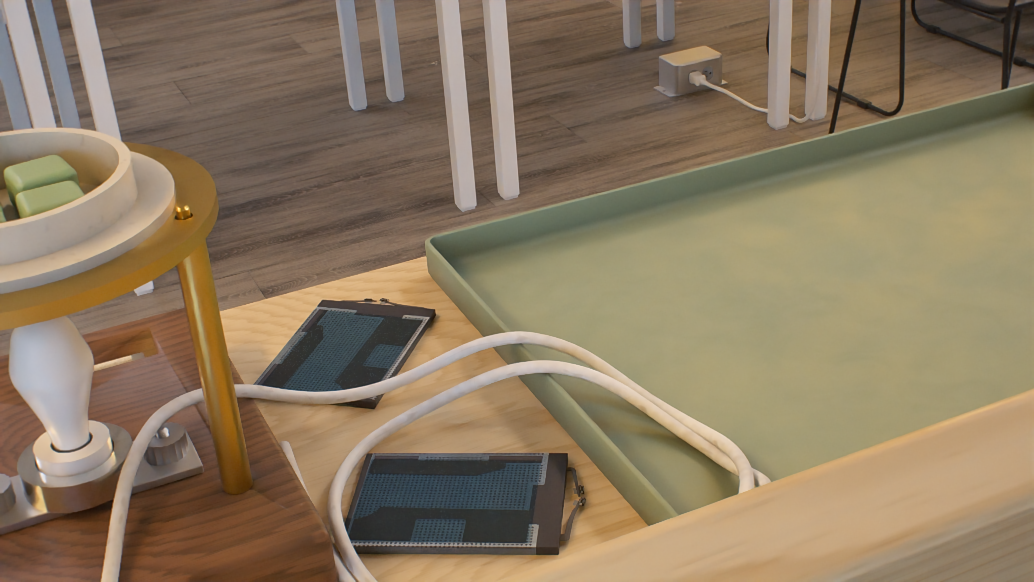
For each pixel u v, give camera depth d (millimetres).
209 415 536
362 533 566
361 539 562
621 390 620
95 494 542
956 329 674
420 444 625
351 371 675
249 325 730
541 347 685
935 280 717
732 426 616
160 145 3252
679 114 3207
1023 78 3255
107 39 3972
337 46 3789
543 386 633
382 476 599
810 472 120
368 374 671
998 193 799
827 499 119
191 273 504
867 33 3596
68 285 458
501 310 720
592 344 684
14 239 463
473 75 3522
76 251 471
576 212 787
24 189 505
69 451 547
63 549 529
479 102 3357
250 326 729
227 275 2658
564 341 646
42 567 520
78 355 528
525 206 2836
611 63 3531
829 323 687
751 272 737
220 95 3516
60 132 532
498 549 554
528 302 725
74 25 2357
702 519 116
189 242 485
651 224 794
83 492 539
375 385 648
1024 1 2345
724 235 776
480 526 565
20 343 520
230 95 3512
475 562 552
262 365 694
